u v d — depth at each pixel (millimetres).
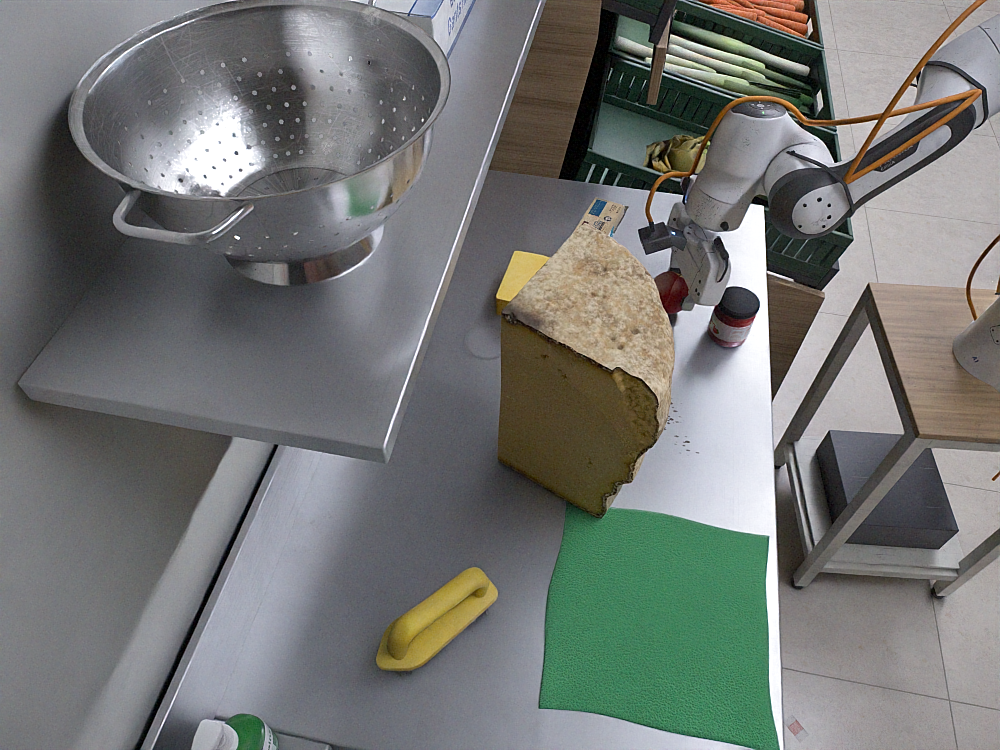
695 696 853
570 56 1342
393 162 442
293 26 558
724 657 881
